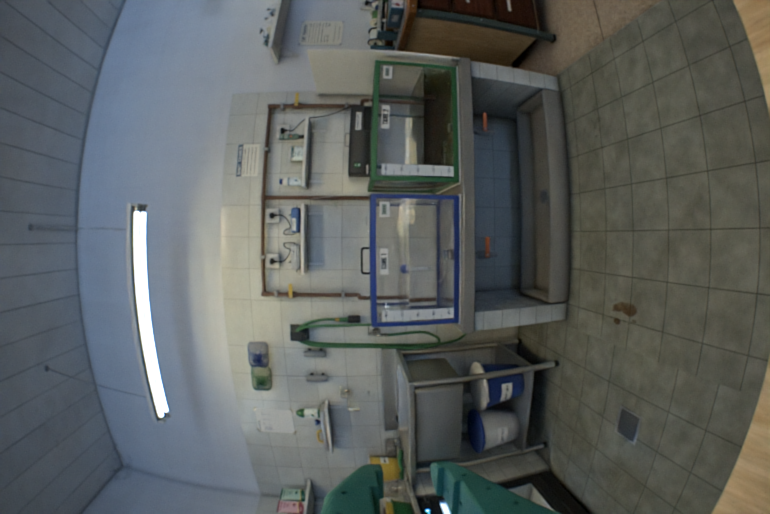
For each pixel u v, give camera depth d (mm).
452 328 2155
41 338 1073
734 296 735
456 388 1631
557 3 1639
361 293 2041
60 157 1353
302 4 2007
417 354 2101
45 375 1023
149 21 1727
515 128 2293
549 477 1539
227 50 1891
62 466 847
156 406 1257
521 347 2191
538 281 1957
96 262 1632
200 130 1852
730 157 755
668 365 976
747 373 629
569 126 1680
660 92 1032
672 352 968
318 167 2008
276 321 1922
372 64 1650
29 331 970
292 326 1935
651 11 978
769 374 128
